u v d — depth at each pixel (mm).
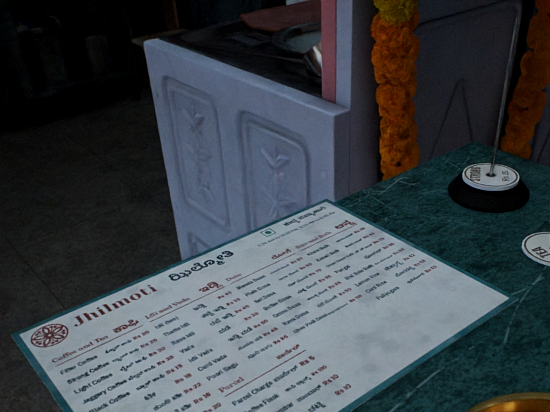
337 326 424
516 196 543
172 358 405
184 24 3979
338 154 1015
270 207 1251
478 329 417
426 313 432
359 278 469
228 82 1169
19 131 3281
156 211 2508
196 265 492
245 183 1288
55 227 2435
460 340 409
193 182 1486
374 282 464
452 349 402
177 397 376
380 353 401
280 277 474
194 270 487
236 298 455
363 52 948
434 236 515
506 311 431
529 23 1178
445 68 1109
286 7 1544
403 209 553
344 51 943
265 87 1087
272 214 1243
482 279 463
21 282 2135
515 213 540
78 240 2347
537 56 1179
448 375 383
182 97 1355
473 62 1152
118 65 3557
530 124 1241
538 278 461
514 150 1273
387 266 480
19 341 425
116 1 3269
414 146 1044
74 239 2355
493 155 546
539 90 1340
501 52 1192
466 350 401
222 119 1241
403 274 471
